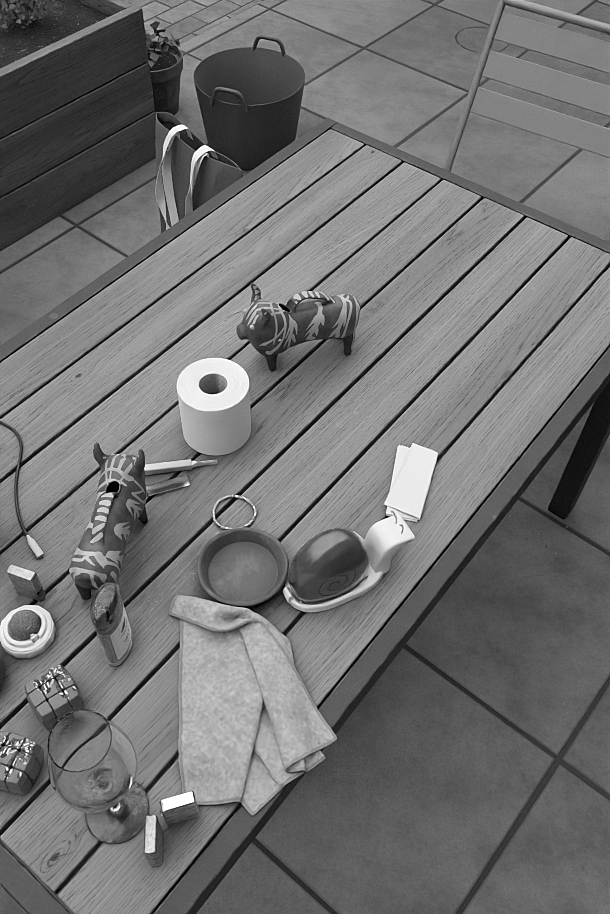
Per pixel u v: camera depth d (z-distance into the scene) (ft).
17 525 3.847
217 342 4.575
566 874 5.210
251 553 3.745
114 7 8.556
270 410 4.285
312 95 10.599
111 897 2.930
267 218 5.261
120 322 4.654
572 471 6.373
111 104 8.798
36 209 8.754
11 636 3.452
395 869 5.207
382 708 5.824
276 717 3.249
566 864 5.245
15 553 3.756
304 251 5.048
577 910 5.090
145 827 2.895
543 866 5.235
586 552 6.617
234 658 3.458
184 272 4.914
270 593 3.565
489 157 9.845
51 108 8.242
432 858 5.249
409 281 4.897
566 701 5.879
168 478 4.022
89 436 4.167
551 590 6.408
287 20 11.779
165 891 2.945
